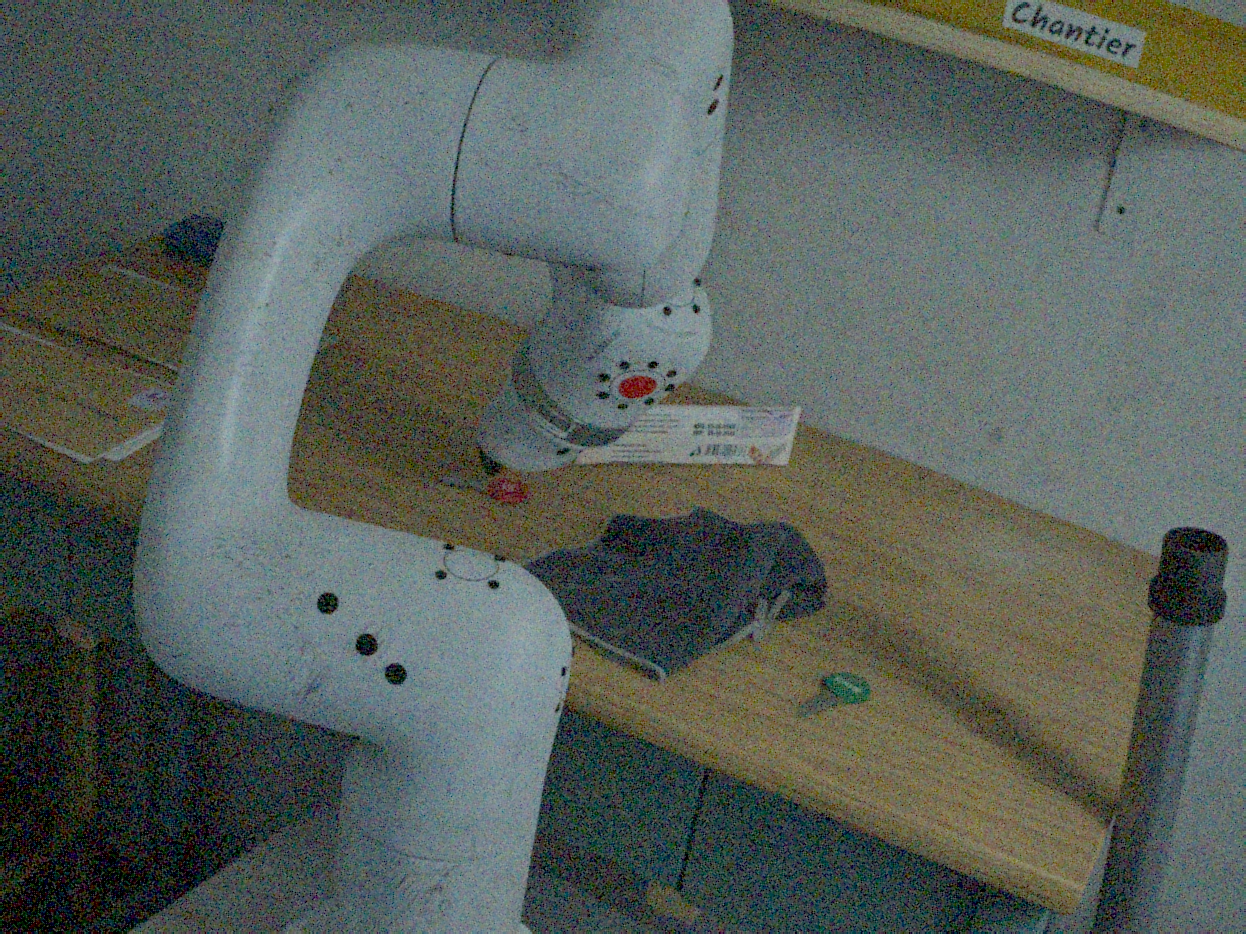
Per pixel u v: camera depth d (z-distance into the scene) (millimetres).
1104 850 1272
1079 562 1106
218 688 653
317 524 648
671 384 907
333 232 659
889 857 894
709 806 933
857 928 925
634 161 634
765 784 877
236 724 1638
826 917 931
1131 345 1090
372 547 640
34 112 1415
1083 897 1299
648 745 930
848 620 993
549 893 933
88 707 1660
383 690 631
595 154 633
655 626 935
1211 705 1179
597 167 634
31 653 1736
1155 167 1026
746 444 1125
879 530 1094
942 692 944
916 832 848
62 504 1058
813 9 935
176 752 1616
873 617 1000
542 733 654
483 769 645
